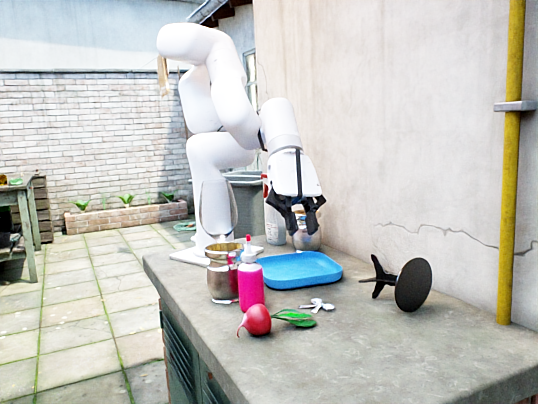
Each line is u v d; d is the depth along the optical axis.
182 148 6.155
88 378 2.219
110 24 6.649
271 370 0.622
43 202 4.944
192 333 0.794
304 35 1.208
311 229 0.893
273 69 1.396
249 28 5.177
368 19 0.965
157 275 1.060
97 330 2.754
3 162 5.268
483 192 0.756
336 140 1.133
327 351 0.665
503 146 0.680
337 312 0.799
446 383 0.570
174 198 6.199
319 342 0.693
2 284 3.718
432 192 0.861
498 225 0.738
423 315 0.769
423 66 0.841
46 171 5.397
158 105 5.930
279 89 1.377
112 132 5.734
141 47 6.880
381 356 0.643
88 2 6.484
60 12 6.351
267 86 1.449
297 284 0.913
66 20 6.397
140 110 5.842
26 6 6.167
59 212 5.597
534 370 0.604
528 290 0.704
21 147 5.326
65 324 2.866
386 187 0.981
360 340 0.693
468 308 0.787
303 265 1.066
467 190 0.786
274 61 1.384
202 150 1.093
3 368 2.360
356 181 1.078
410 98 0.882
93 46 6.593
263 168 1.558
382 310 0.797
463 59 0.759
